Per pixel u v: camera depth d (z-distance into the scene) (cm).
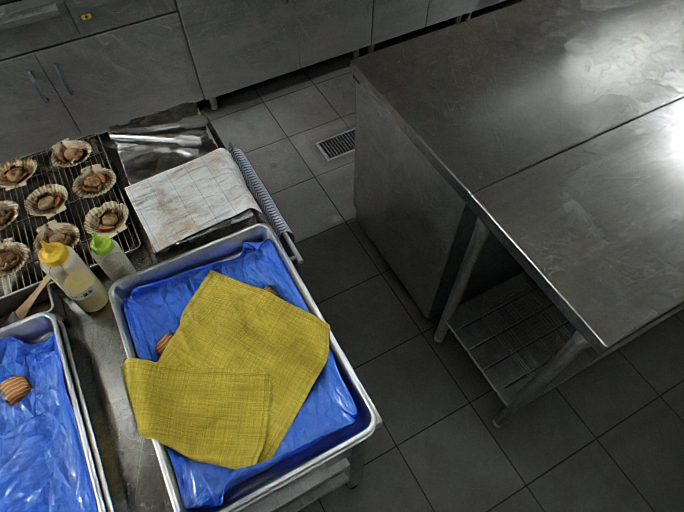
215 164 114.7
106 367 93.9
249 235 102.2
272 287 97.6
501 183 119.3
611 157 123.9
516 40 151.3
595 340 98.1
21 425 84.1
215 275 100.3
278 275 99.4
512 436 163.6
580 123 130.8
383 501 153.0
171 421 81.3
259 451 80.2
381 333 184.2
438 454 160.5
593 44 150.1
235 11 212.2
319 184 225.0
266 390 86.2
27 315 98.6
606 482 155.7
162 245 102.4
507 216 113.7
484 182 119.4
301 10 227.3
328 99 257.5
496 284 195.7
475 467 158.3
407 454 160.6
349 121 248.1
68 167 122.5
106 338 97.2
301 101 256.7
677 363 177.3
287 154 235.6
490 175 120.7
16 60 186.2
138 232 111.5
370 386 173.1
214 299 97.4
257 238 103.8
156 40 206.3
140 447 85.9
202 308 95.8
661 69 143.3
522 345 154.6
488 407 168.9
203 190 110.1
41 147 217.0
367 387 172.9
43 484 79.2
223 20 212.6
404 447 161.8
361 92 148.3
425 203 140.5
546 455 160.2
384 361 178.1
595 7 161.2
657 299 101.6
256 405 85.6
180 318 95.4
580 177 120.2
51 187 111.9
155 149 118.2
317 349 90.0
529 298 169.6
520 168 122.0
